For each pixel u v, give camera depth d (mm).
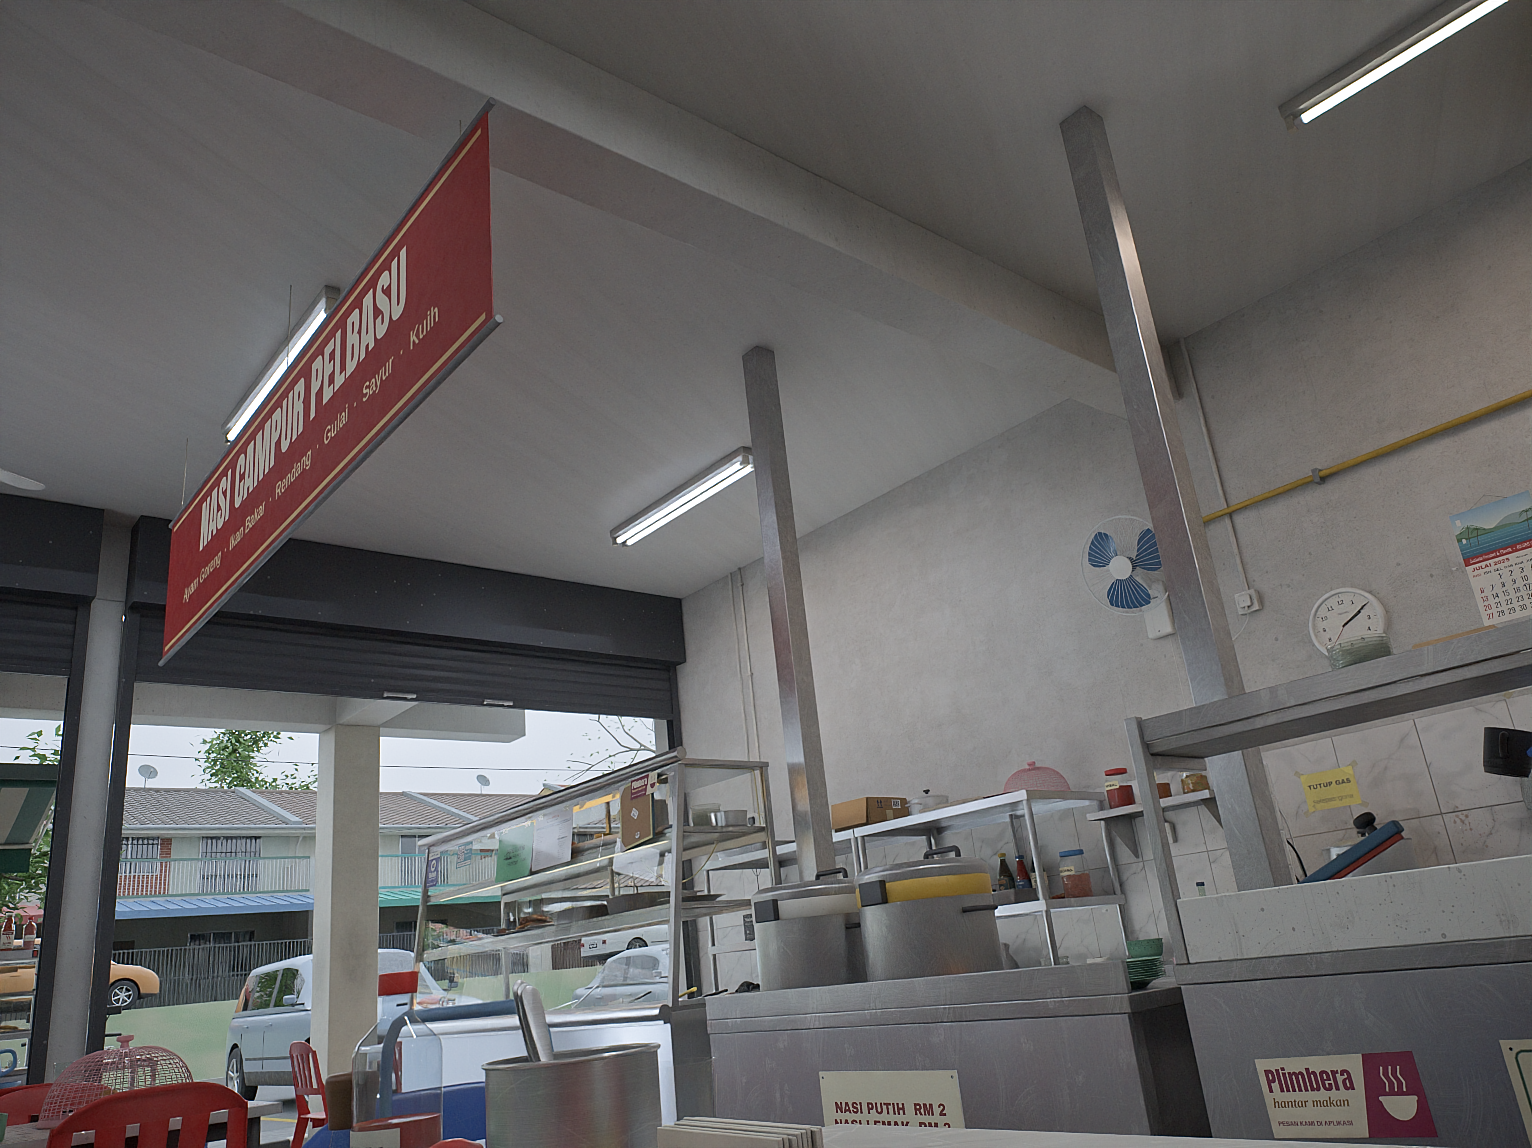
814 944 3411
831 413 5372
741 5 3055
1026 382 5278
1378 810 4147
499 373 4721
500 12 2996
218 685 5714
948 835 5678
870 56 3275
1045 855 5222
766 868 6543
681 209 3403
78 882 5143
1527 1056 1869
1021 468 5636
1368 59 3451
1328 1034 2115
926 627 5981
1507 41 3484
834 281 3845
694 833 3949
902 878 3134
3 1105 3052
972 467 5886
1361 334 4430
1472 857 3895
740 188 3449
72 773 5188
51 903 4979
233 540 4134
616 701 7267
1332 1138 2086
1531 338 3971
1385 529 4262
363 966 8009
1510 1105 1882
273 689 5883
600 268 4105
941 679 5852
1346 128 3794
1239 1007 2250
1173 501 3126
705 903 3867
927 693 5913
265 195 3564
